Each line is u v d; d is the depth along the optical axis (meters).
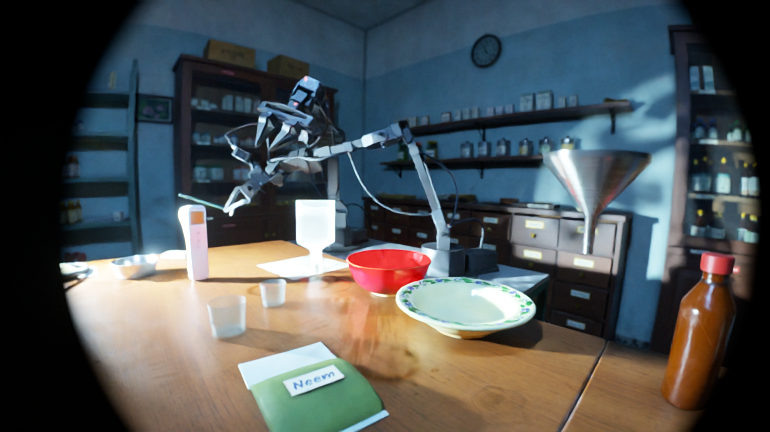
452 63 2.713
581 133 2.043
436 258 0.810
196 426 0.224
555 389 0.297
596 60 1.923
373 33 3.395
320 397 0.252
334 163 1.139
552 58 2.123
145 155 2.100
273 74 2.408
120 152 1.968
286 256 0.833
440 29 2.769
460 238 2.315
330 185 1.159
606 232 1.643
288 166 0.856
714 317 0.227
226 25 2.393
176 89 2.112
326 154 0.837
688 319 0.248
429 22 2.848
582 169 0.271
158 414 0.228
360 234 1.310
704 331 0.232
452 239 2.364
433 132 2.918
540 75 2.196
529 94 2.129
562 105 1.983
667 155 1.701
